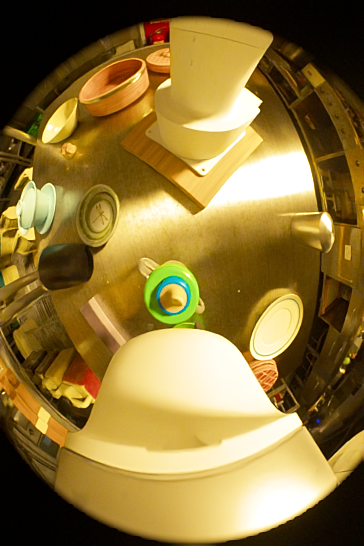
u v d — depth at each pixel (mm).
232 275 244
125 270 222
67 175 149
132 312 246
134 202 192
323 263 1001
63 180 149
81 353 268
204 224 215
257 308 271
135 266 222
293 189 204
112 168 168
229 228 220
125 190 184
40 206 117
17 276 314
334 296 1121
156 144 152
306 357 1732
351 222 599
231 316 269
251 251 235
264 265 245
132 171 176
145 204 196
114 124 135
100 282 222
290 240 236
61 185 152
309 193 207
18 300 117
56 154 119
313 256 253
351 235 548
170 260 226
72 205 172
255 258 240
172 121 90
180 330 59
